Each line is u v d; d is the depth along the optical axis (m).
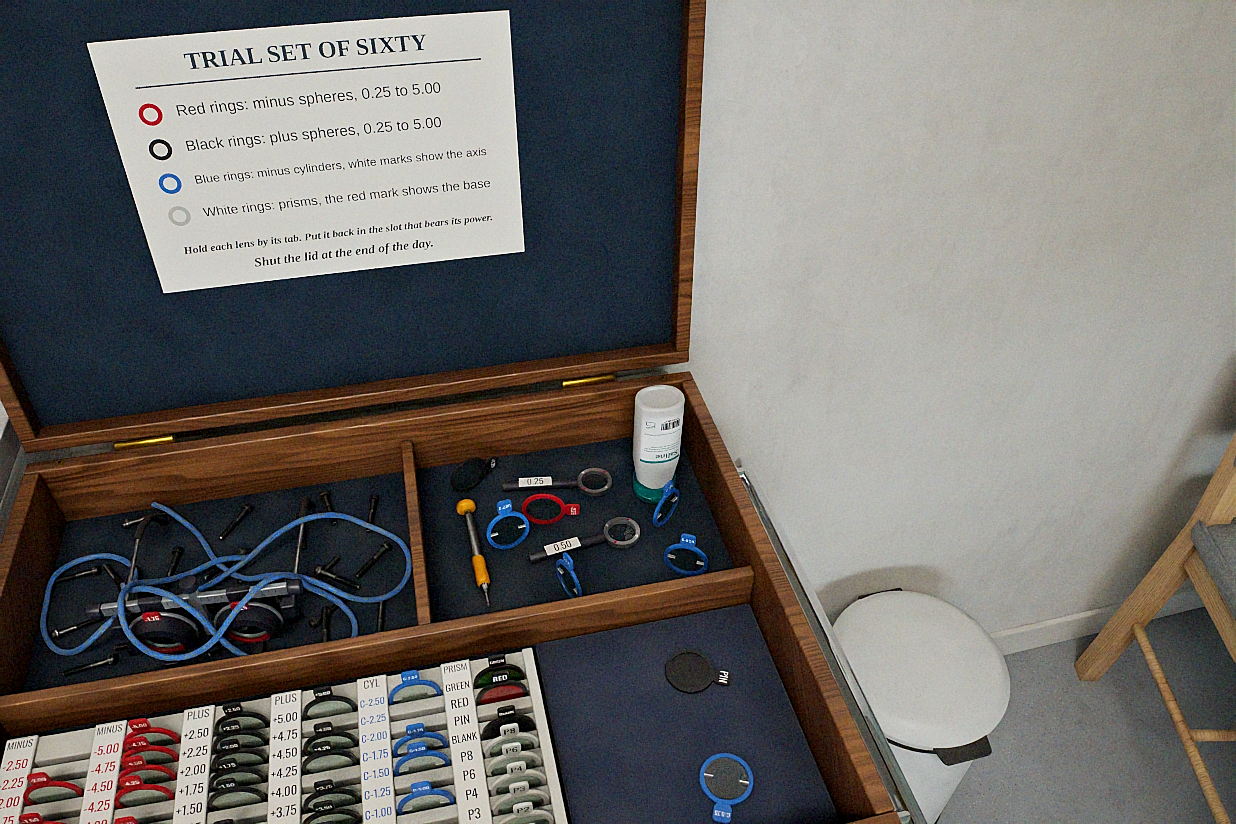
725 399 1.056
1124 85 0.896
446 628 0.675
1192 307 1.150
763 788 0.621
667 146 0.762
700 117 0.734
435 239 0.759
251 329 0.766
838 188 0.899
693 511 0.821
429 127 0.705
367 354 0.807
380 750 0.621
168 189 0.683
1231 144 0.982
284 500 0.820
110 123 0.647
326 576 0.747
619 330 0.856
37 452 0.809
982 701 1.168
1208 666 1.639
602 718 0.659
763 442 1.121
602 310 0.839
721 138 0.832
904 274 0.994
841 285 0.983
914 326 1.051
